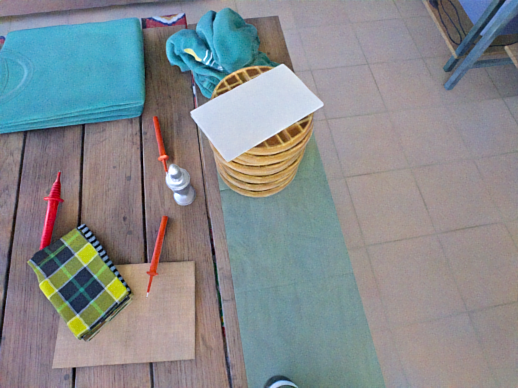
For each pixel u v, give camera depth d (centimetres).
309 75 179.9
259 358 56.5
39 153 71.5
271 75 58.0
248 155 53.7
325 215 67.5
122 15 194.9
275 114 54.6
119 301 57.8
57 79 75.3
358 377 55.7
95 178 69.4
